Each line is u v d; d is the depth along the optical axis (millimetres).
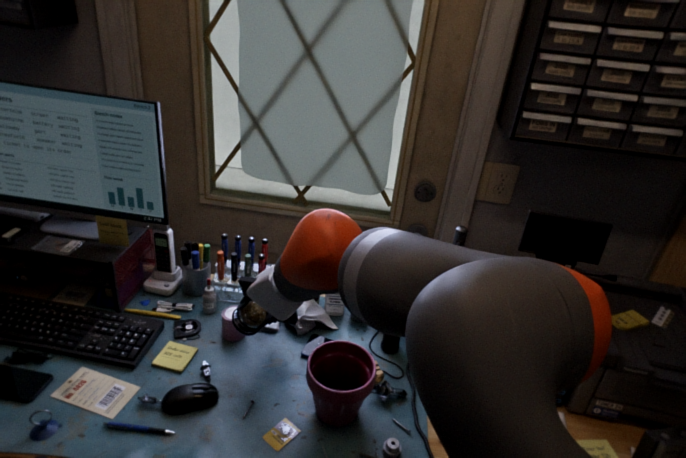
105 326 1153
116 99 1034
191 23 1278
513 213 1406
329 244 734
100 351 1092
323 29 1261
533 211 1083
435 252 575
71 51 1331
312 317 1239
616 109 1090
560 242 1096
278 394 1055
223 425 976
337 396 919
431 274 560
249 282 961
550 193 1366
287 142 1414
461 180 1364
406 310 567
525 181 1358
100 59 1332
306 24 1261
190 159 1475
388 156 1401
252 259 1300
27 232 1212
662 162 1292
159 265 1317
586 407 1073
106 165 1109
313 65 1306
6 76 1386
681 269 1409
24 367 1055
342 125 1371
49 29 1310
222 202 1517
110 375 1057
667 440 942
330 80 1318
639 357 1037
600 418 1087
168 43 1321
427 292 443
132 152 1087
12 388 996
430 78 1286
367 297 585
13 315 1158
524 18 1151
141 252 1293
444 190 1411
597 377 1029
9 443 906
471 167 1343
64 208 1176
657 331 1121
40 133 1091
